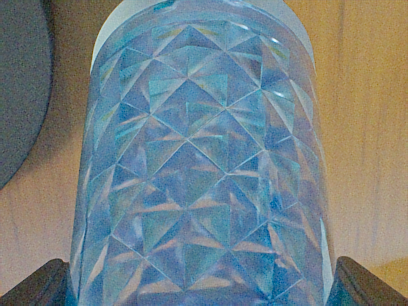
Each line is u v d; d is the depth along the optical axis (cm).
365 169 28.0
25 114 24.9
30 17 23.4
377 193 28.5
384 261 30.1
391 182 28.3
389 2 25.0
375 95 26.6
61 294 13.9
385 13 25.1
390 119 27.1
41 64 24.1
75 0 24.2
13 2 23.1
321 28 25.2
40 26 23.5
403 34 25.5
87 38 24.8
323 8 24.9
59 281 13.8
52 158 26.8
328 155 27.6
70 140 26.5
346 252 29.7
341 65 25.9
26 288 13.2
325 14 25.0
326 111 26.7
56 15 24.4
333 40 25.5
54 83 25.5
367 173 28.1
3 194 27.4
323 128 27.0
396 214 29.0
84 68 25.3
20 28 23.5
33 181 27.2
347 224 29.1
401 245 29.8
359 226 29.2
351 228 29.2
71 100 25.8
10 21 23.4
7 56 23.9
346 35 25.4
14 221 28.0
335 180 28.1
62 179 27.3
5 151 25.5
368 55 25.8
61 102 25.8
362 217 29.0
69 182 27.4
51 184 27.3
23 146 25.5
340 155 27.6
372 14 25.1
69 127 26.3
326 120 26.9
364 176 28.1
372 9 25.0
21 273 29.1
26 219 28.0
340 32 25.3
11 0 23.1
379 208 28.8
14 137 25.3
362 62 25.9
